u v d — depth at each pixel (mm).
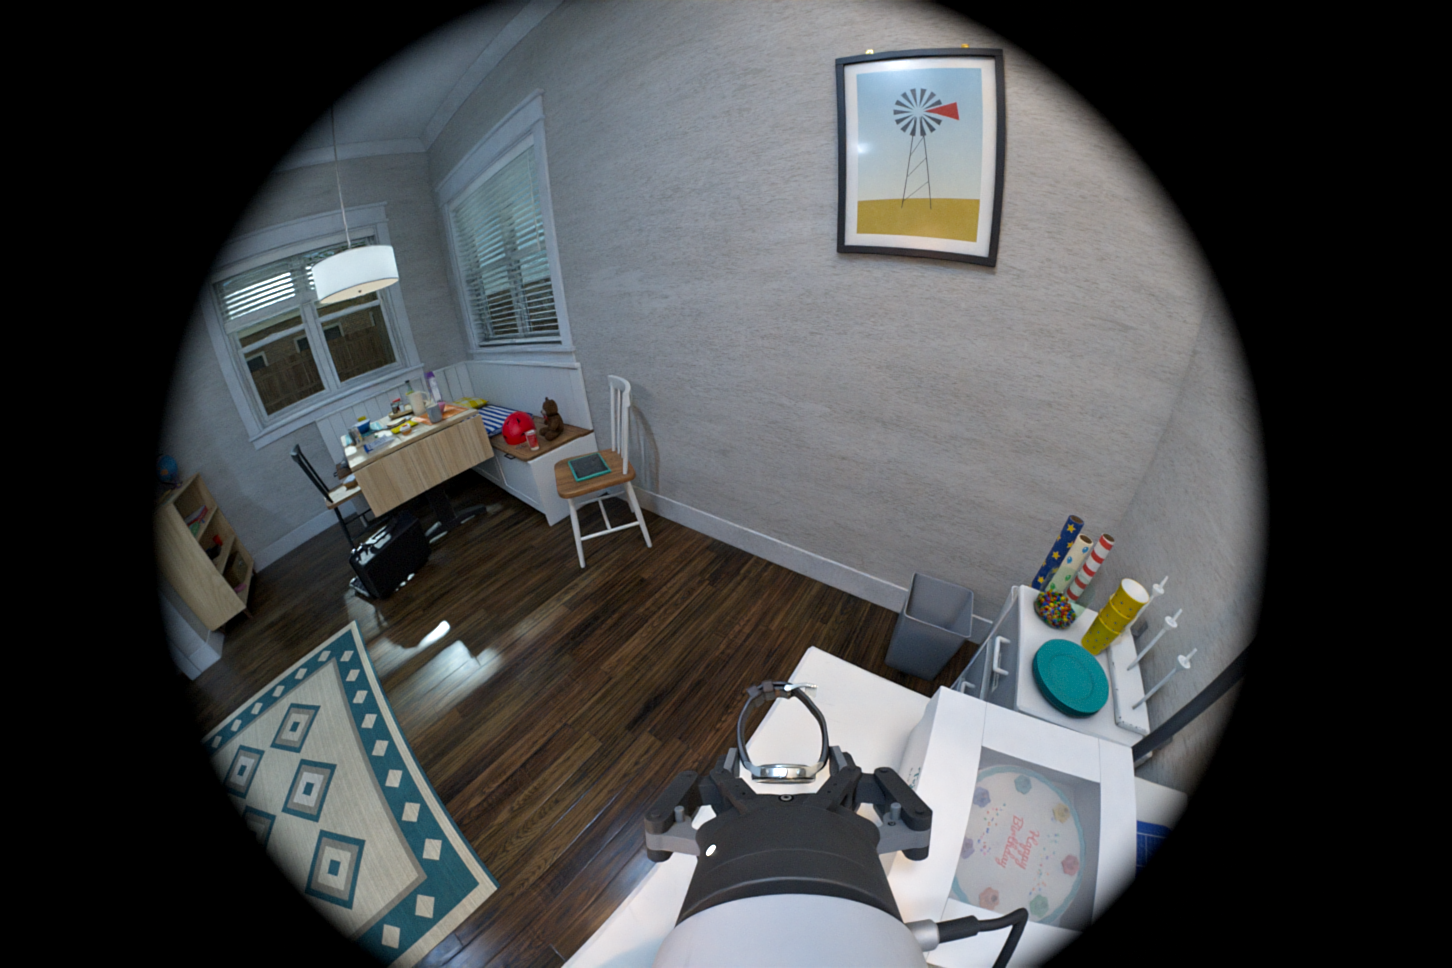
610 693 1282
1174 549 505
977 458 1042
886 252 886
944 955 157
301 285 1634
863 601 1594
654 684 1314
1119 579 723
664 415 1819
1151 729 395
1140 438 672
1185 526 479
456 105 1406
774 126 839
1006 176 589
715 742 1119
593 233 1471
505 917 623
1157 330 526
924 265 858
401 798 855
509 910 642
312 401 2031
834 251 988
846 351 1145
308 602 1607
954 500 1158
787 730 478
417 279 2339
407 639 1451
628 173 1202
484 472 2595
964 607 1201
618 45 846
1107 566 811
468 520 2300
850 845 92
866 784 169
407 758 982
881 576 1509
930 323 937
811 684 246
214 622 1177
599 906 688
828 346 1173
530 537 2111
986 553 1162
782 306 1191
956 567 1265
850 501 1431
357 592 1703
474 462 1992
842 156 787
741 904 66
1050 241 613
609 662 1398
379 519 2382
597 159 1230
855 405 1225
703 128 950
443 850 747
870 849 96
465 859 740
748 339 1339
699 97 880
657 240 1318
